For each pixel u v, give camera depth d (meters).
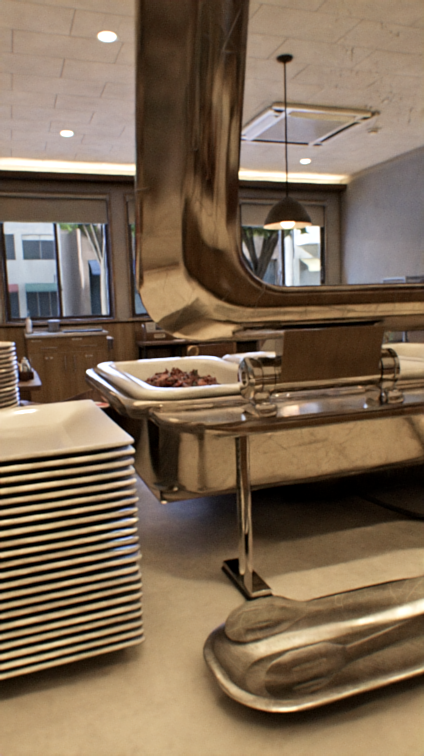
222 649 0.376
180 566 0.530
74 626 0.365
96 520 0.362
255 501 0.697
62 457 0.361
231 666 0.370
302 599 0.463
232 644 0.386
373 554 0.541
